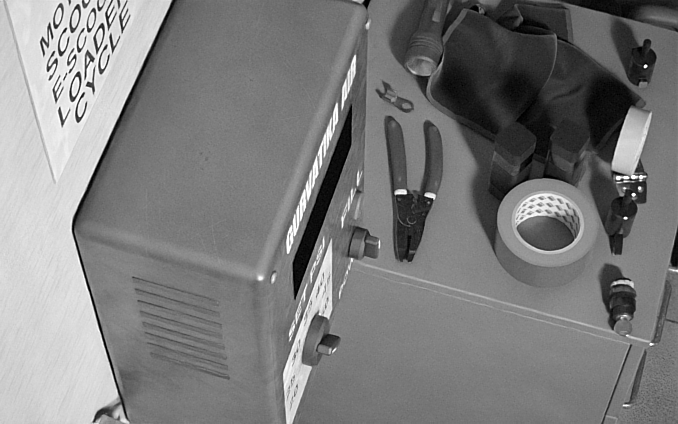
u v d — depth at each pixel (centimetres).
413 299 189.8
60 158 107.0
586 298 184.1
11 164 98.9
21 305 107.5
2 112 95.1
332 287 141.9
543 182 186.3
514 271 184.2
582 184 192.0
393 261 186.7
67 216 112.4
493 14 205.2
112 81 114.5
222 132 116.9
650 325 182.2
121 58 115.1
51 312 114.3
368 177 192.6
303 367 137.1
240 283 111.6
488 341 193.0
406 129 196.1
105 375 132.8
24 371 111.6
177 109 117.9
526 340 189.8
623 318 181.0
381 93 198.9
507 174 185.1
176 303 117.3
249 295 112.6
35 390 115.2
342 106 122.4
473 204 190.6
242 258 111.5
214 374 126.3
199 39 121.2
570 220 187.3
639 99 197.0
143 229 112.7
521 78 198.4
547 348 189.9
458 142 195.1
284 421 134.8
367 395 217.3
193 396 131.9
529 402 203.8
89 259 115.9
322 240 129.6
